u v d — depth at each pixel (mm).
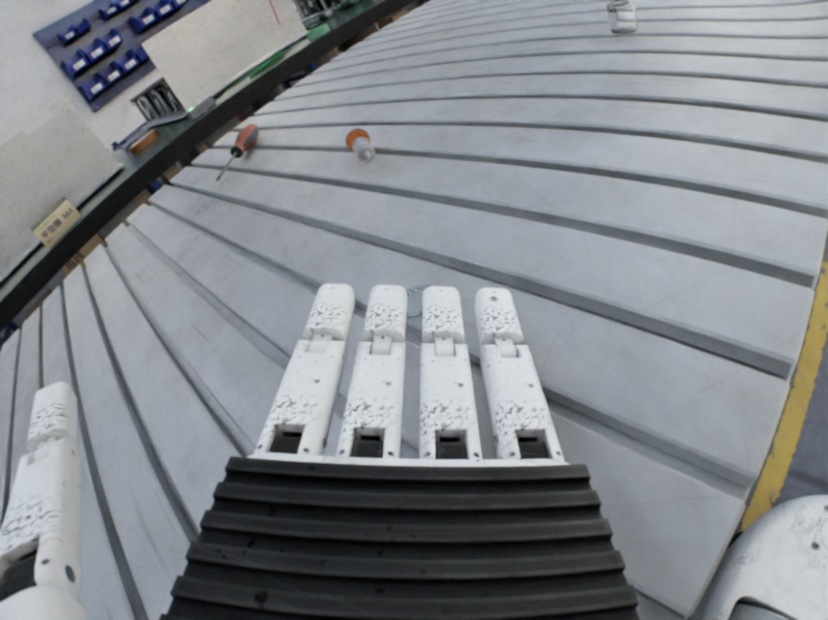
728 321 158
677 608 105
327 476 81
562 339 184
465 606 59
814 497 396
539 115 326
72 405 122
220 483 77
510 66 423
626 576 117
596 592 60
